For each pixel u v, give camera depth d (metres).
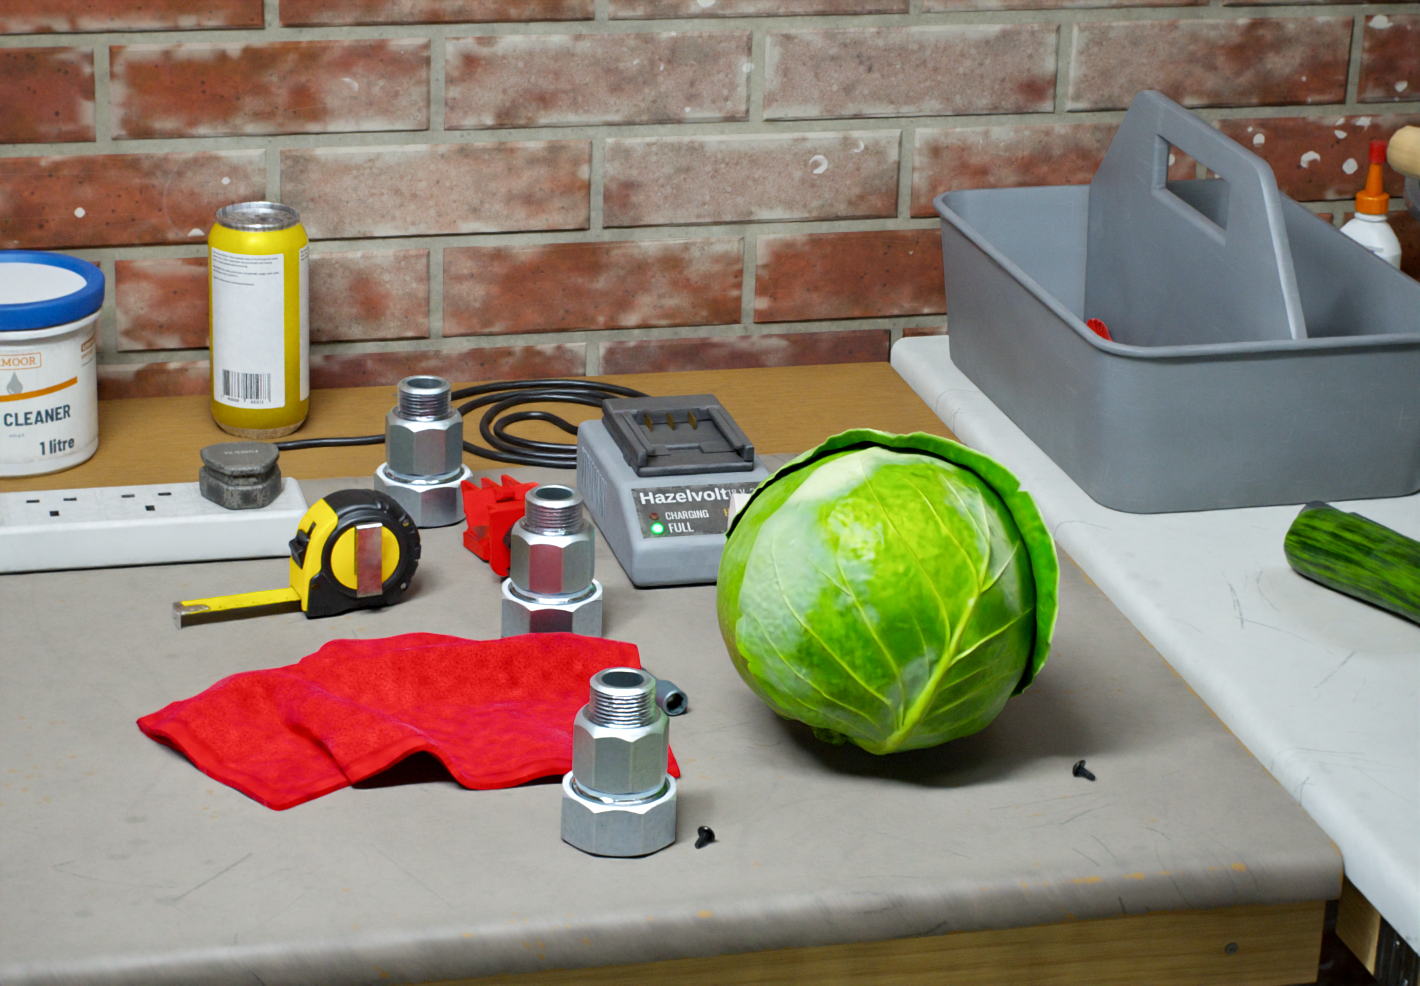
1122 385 2.125
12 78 2.258
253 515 2.076
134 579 2.053
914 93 2.421
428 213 2.362
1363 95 2.509
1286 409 2.156
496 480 2.230
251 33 2.290
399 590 2.025
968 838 1.772
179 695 1.900
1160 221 2.325
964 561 1.773
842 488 1.783
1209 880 1.756
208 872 1.706
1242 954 1.794
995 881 1.731
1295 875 1.768
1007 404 2.319
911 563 1.764
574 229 2.395
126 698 1.894
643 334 2.439
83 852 1.721
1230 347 2.119
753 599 1.786
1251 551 2.116
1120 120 2.471
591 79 2.358
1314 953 1.805
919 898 1.718
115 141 2.293
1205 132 2.245
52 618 1.994
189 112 2.296
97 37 2.265
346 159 2.334
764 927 1.699
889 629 1.762
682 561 2.061
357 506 1.995
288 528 2.083
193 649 1.960
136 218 2.313
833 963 1.733
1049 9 2.427
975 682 1.786
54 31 2.254
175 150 2.306
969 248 2.345
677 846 1.751
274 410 2.274
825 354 2.476
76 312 2.177
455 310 2.394
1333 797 1.798
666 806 1.738
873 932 1.716
